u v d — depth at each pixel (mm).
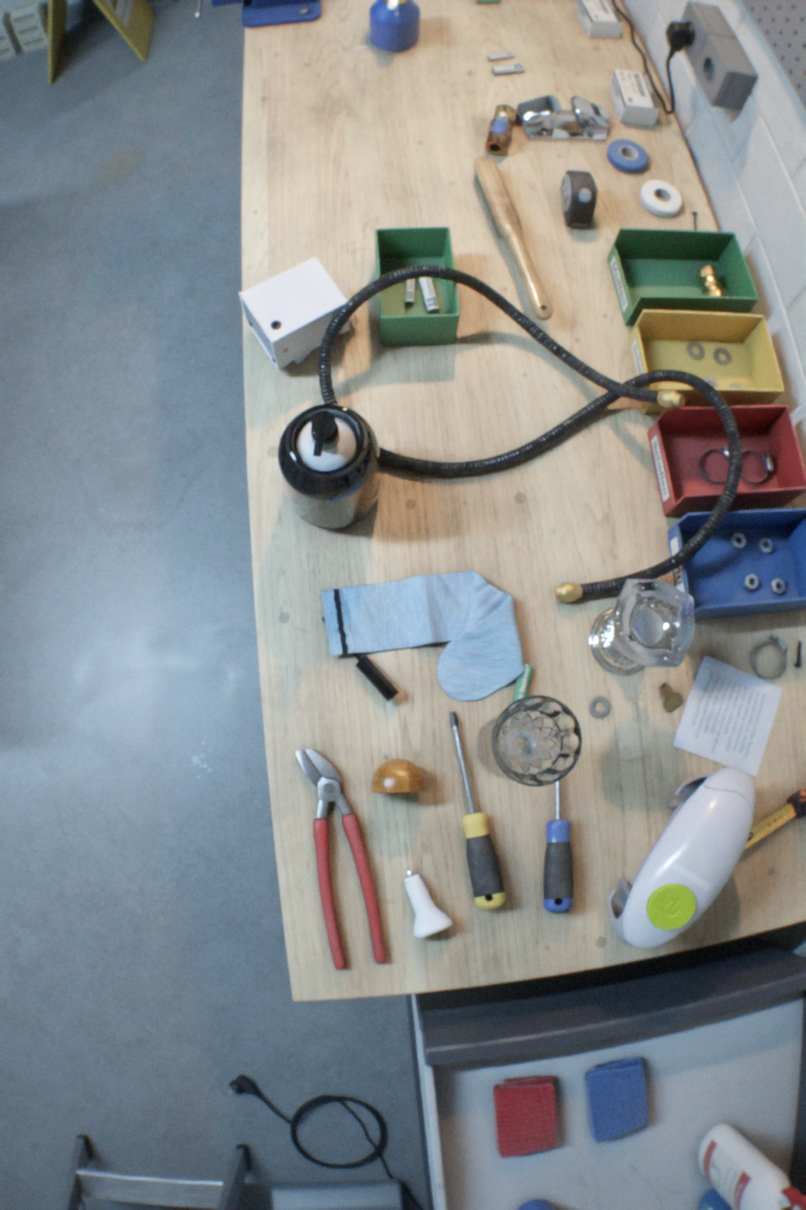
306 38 1108
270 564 945
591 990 952
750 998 819
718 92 875
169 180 2067
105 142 2100
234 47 2180
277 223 1031
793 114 784
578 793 903
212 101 2129
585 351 1001
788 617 943
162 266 2010
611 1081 829
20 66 2186
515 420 982
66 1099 1617
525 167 1057
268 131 1064
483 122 1073
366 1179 1600
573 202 987
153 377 1949
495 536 955
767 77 812
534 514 961
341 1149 1616
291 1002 1687
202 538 1876
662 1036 867
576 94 1091
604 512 963
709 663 924
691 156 1108
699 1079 854
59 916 1709
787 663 933
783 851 891
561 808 900
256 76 1089
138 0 2094
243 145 1059
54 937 1699
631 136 1076
